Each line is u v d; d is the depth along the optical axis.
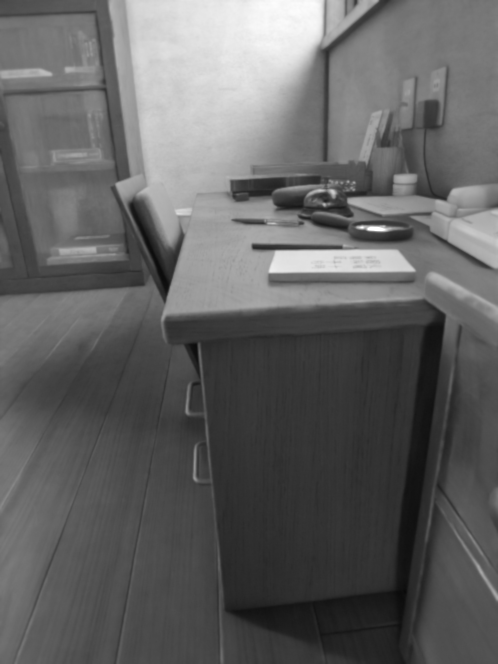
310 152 2.166
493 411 0.288
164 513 0.696
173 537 0.651
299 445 0.456
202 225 0.792
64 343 1.348
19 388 1.093
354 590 0.546
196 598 0.559
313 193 0.812
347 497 0.488
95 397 1.040
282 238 0.650
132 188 0.969
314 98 2.077
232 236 0.680
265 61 2.001
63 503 0.723
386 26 1.353
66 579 0.590
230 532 0.492
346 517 0.499
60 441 0.883
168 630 0.521
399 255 0.486
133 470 0.794
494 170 0.891
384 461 0.474
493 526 0.295
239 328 0.373
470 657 0.333
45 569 0.605
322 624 0.521
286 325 0.376
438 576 0.381
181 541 0.644
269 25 1.949
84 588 0.576
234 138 2.111
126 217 0.839
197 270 0.496
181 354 1.242
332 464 0.469
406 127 1.259
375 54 1.459
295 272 0.437
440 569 0.377
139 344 1.318
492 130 0.886
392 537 0.518
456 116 1.012
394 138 1.154
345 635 0.507
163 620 0.533
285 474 0.468
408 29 1.210
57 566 0.609
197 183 2.172
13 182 1.700
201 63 1.981
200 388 1.060
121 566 0.607
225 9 1.911
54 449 0.859
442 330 0.422
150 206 0.860
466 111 0.971
